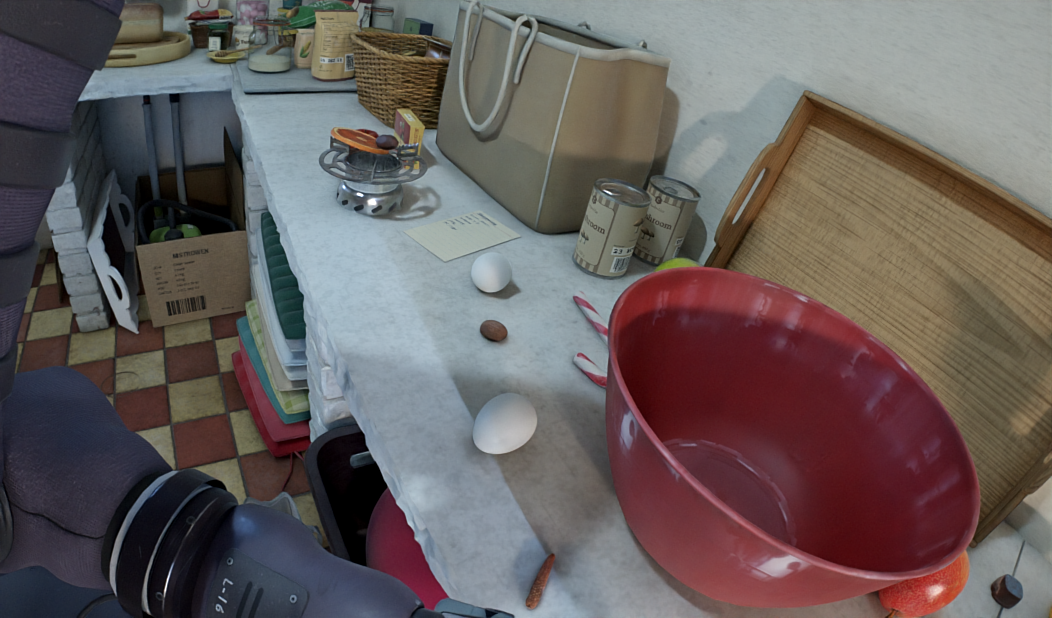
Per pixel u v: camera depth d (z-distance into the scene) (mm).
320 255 594
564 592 323
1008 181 405
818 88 572
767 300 436
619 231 640
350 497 842
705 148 739
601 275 676
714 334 448
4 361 115
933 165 460
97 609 601
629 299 369
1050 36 335
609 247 653
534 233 747
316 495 663
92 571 148
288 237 618
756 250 634
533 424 405
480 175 815
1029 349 384
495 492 383
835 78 550
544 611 309
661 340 430
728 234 623
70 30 94
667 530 272
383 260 612
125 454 170
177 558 151
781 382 443
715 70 696
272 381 1207
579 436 447
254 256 1397
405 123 830
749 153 678
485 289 582
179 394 1284
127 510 158
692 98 740
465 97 788
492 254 584
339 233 643
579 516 378
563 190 710
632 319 388
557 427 451
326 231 641
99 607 605
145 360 1345
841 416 404
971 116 425
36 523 141
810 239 579
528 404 409
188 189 1741
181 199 1623
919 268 479
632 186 677
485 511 367
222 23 1330
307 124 950
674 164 794
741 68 659
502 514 368
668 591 334
